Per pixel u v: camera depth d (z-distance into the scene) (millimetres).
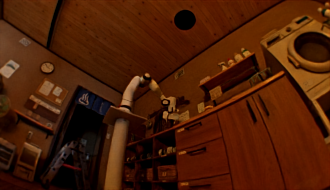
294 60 572
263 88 730
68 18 1533
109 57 2307
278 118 576
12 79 1139
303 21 568
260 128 641
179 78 2398
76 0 1330
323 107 481
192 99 1889
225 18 1731
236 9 1578
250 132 679
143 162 1523
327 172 236
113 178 713
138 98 3313
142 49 2227
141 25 1855
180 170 908
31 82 1447
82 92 2263
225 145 764
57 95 1813
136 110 3077
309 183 285
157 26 1885
